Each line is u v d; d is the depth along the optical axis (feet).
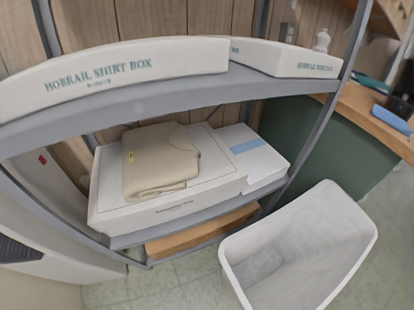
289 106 2.112
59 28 0.933
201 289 2.175
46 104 0.479
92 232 1.749
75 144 1.747
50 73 0.423
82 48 1.161
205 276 2.359
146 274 2.314
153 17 1.269
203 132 2.011
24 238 0.675
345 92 1.462
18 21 0.675
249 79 0.715
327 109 1.285
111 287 2.022
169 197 1.282
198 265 2.517
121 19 1.159
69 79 0.476
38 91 0.433
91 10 0.979
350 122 1.326
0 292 0.555
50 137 0.449
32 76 0.389
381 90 2.063
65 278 1.387
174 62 0.627
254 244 1.774
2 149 0.357
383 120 1.035
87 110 0.467
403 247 2.043
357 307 1.475
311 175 2.008
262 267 2.441
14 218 0.650
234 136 2.287
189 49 0.614
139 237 1.358
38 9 0.701
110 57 0.504
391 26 1.607
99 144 1.919
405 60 0.934
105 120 0.521
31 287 0.969
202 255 2.669
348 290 1.787
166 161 1.325
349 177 1.446
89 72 0.501
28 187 0.894
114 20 1.136
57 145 1.622
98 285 1.997
